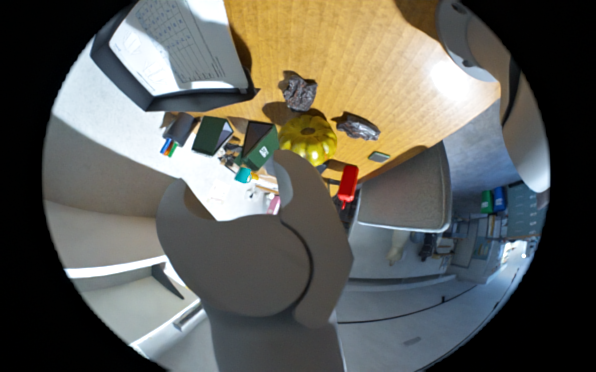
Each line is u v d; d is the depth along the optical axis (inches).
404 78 3.75
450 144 30.19
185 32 2.24
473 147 23.50
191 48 3.33
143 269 9.37
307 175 3.00
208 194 27.15
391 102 5.37
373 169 13.50
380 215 14.59
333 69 4.79
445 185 6.68
